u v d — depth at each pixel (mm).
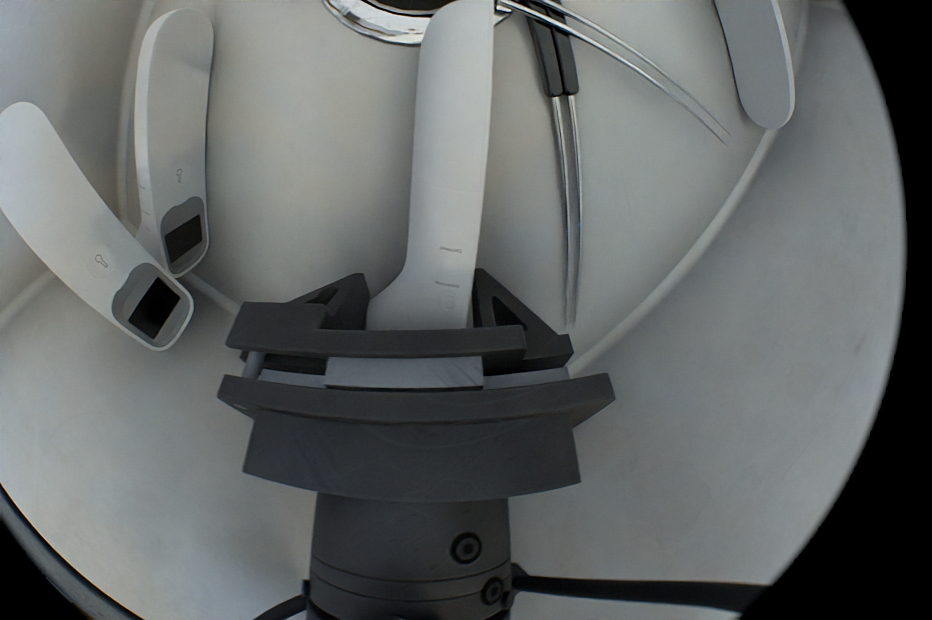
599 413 128
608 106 92
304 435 56
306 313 79
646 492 72
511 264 132
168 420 97
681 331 106
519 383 66
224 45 93
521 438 52
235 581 52
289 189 126
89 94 75
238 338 73
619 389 125
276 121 111
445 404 57
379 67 97
